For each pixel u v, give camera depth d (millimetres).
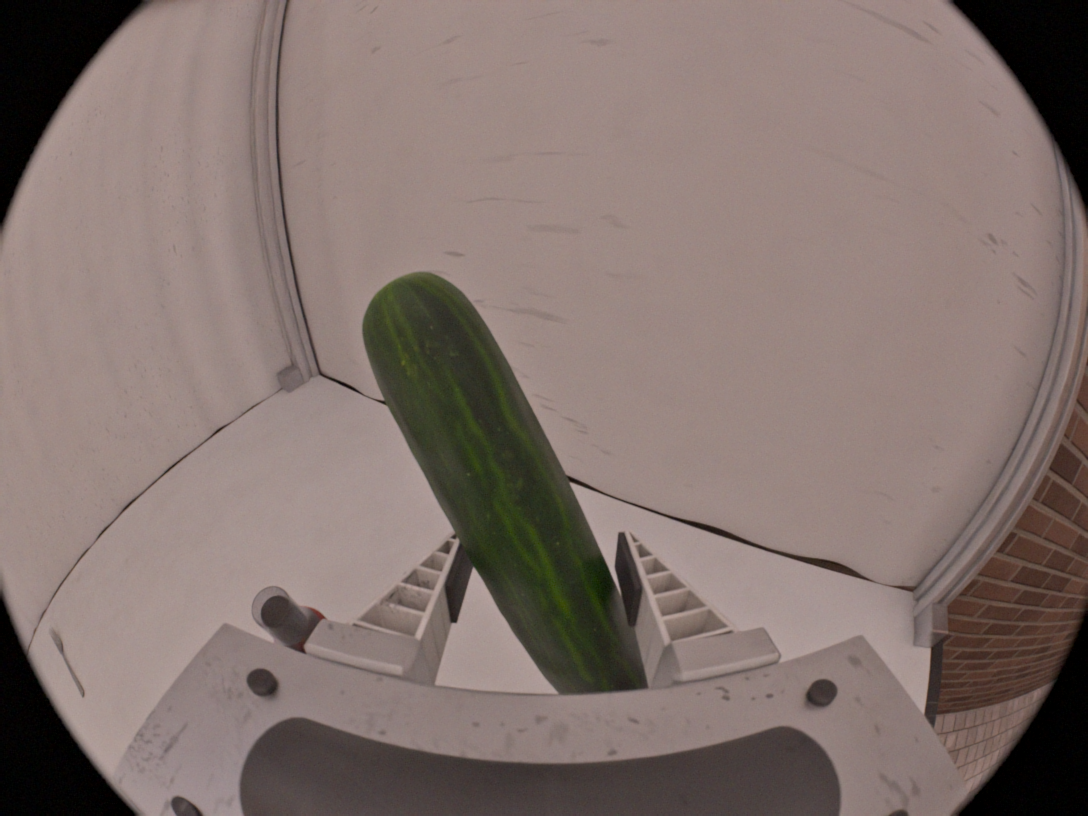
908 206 155
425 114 313
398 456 514
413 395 89
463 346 89
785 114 177
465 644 303
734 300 276
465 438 89
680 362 327
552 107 261
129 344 346
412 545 394
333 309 582
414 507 439
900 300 194
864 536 305
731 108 193
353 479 475
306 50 313
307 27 283
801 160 192
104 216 210
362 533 403
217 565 332
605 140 257
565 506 102
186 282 423
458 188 350
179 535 354
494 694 51
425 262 421
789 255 236
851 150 163
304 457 508
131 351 353
